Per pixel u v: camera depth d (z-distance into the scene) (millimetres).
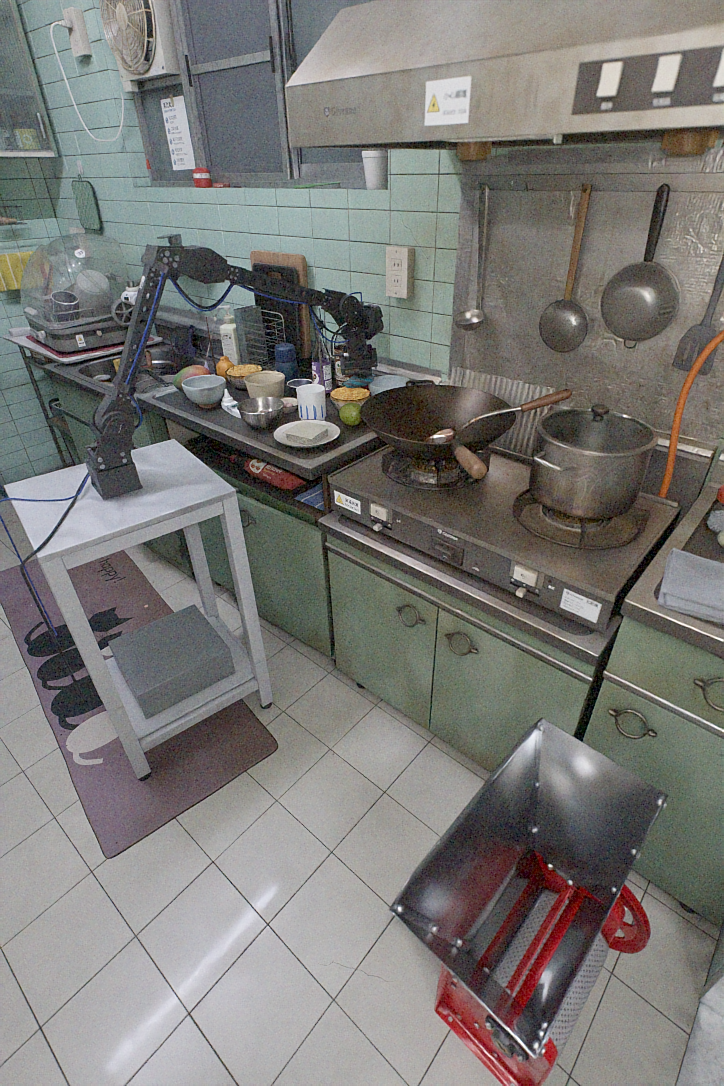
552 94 685
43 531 1124
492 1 762
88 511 1188
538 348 1353
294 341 1818
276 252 1744
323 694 1738
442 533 1153
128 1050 1040
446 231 1377
